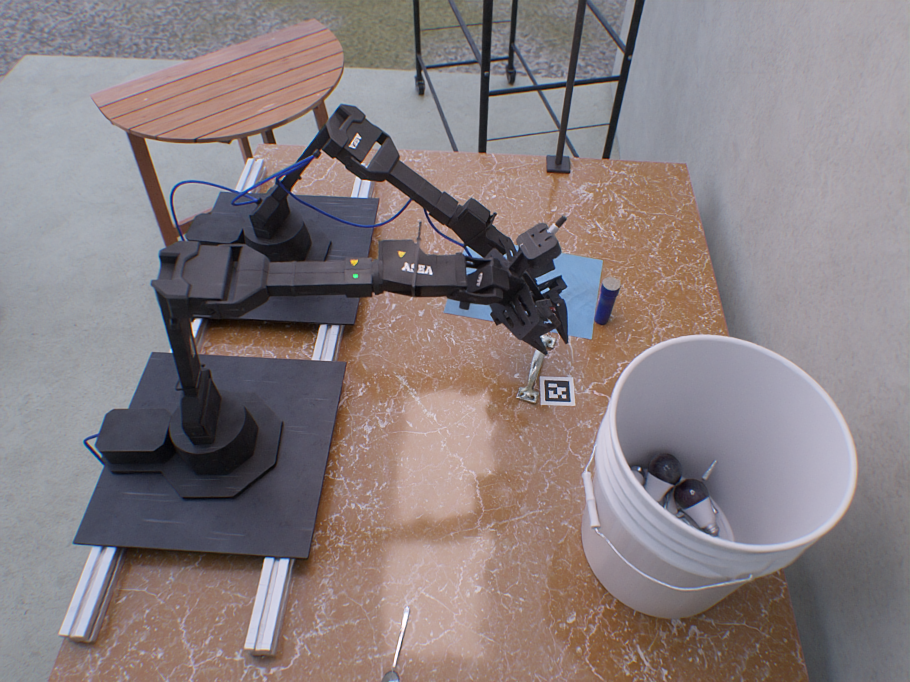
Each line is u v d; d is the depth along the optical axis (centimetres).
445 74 345.1
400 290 85.3
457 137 311.7
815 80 117.9
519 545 108.8
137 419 110.4
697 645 99.7
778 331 127.5
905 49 91.2
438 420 123.0
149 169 224.9
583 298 142.0
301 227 135.5
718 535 109.7
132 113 195.0
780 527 93.3
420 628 100.5
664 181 166.8
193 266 80.4
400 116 321.3
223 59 214.1
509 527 110.7
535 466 117.6
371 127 113.0
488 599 103.4
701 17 189.8
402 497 113.6
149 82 205.3
